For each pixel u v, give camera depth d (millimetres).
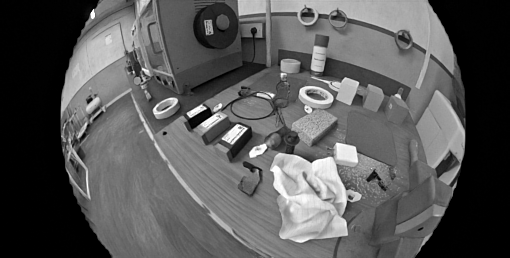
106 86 2012
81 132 1112
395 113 303
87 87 1367
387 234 75
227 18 432
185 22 374
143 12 334
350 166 222
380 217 111
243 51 884
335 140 282
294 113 364
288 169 230
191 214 758
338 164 233
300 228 145
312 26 546
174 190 889
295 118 347
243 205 184
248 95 432
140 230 541
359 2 344
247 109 383
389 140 262
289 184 181
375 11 324
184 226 678
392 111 312
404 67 371
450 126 136
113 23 1369
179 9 325
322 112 318
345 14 407
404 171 189
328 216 132
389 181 175
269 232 151
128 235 446
